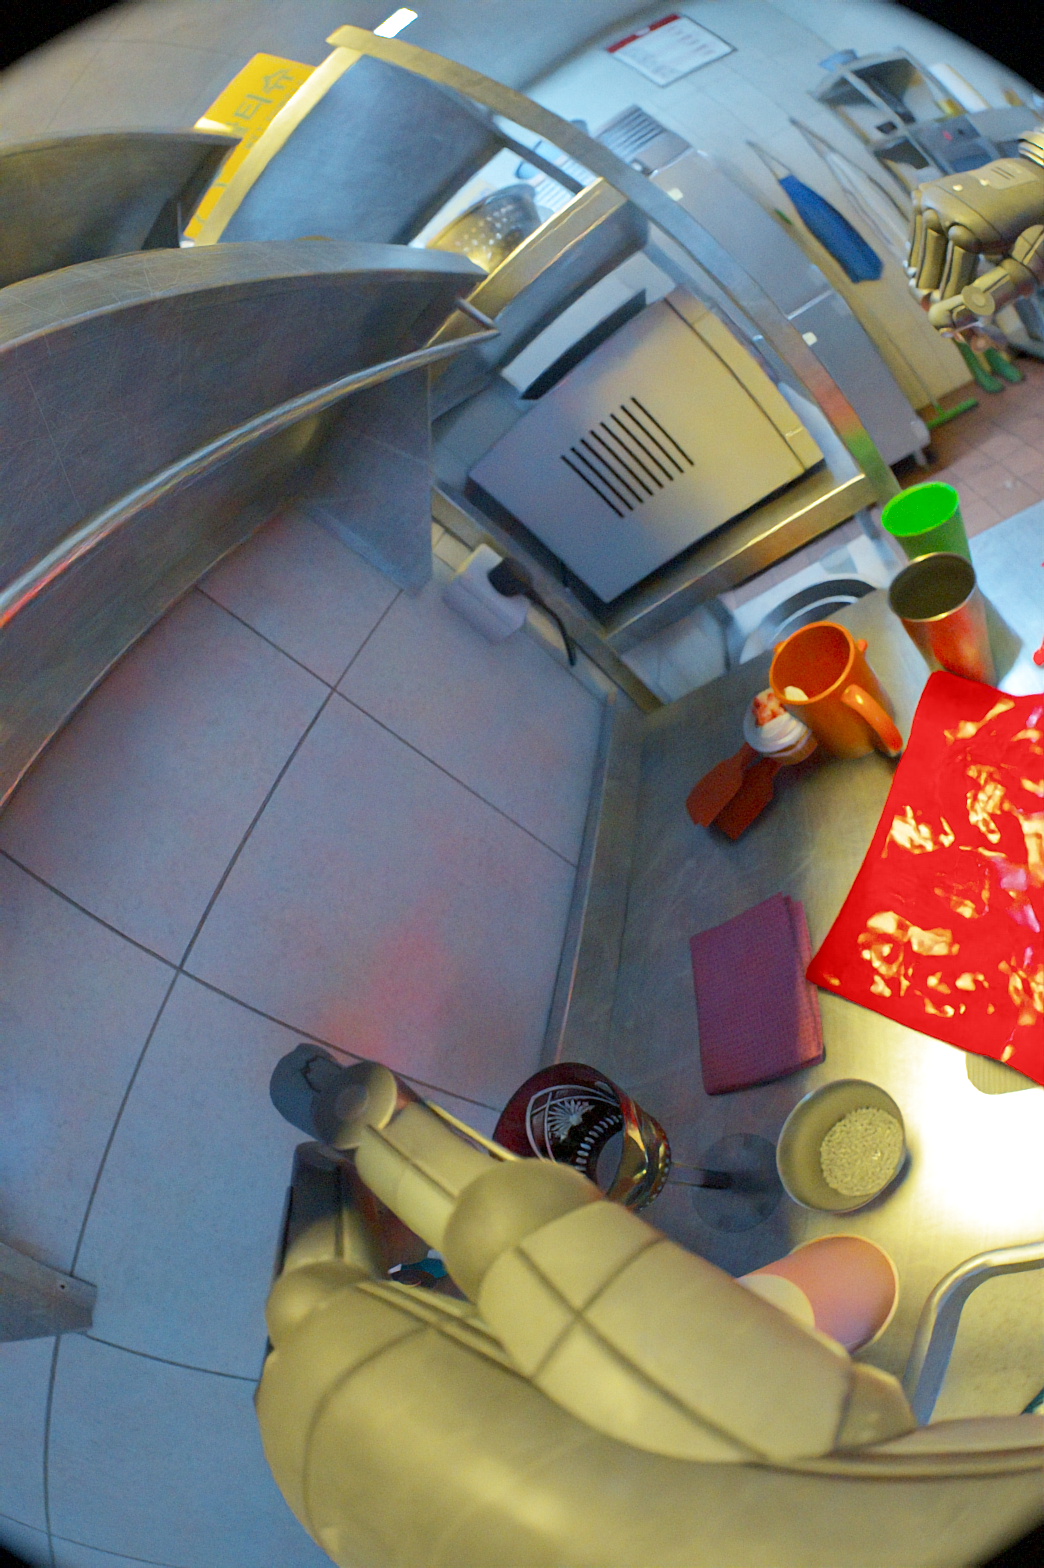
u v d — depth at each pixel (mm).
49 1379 108
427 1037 384
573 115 1069
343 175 375
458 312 406
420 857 438
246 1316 216
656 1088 404
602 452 557
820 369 364
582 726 657
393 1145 82
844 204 1095
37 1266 149
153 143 134
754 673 598
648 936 512
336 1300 51
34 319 60
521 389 921
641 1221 62
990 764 298
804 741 425
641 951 508
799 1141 251
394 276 207
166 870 302
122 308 82
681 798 585
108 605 282
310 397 154
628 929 538
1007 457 1244
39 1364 110
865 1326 152
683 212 276
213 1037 286
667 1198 333
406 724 476
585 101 982
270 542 438
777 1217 265
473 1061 401
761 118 832
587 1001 473
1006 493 1214
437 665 527
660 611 643
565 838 564
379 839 418
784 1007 352
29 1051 207
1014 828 267
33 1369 105
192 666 356
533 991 466
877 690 383
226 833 338
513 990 452
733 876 471
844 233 1215
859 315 1566
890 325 1534
